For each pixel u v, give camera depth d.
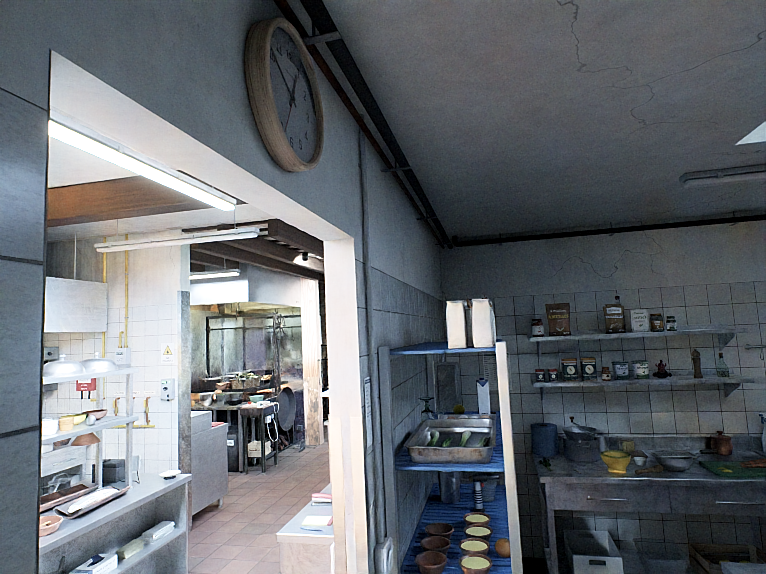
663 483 2.841
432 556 1.783
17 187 0.433
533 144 1.990
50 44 0.479
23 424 0.423
